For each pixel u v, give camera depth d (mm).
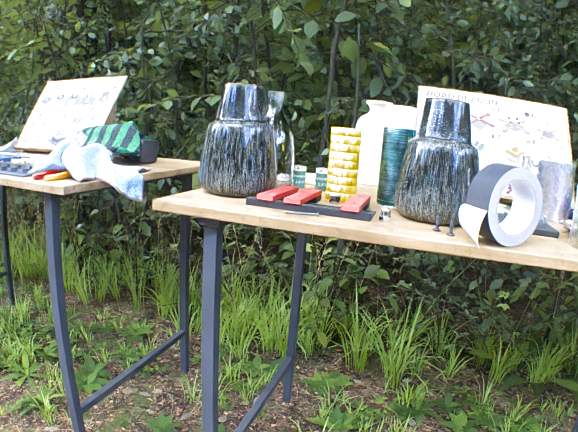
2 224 1711
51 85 1519
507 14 1638
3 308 1622
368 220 646
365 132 1099
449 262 1753
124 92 2357
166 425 1172
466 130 643
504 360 1472
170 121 2203
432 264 1812
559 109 1015
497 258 539
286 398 1386
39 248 2202
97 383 1321
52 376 1285
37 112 1475
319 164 1823
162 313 1897
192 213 667
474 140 1038
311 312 1845
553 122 1005
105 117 1357
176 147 3108
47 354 1438
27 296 1809
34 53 2495
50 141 1386
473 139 1040
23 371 1278
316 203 746
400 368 1508
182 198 715
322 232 608
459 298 1680
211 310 730
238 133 730
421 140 656
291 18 1990
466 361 1540
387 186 777
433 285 1688
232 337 1779
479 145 1030
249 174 739
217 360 766
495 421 1244
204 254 715
